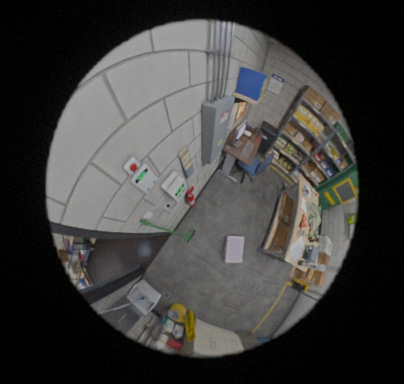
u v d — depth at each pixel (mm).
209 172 1806
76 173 144
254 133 1755
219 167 2300
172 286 1317
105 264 1280
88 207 223
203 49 217
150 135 382
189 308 1116
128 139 294
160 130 416
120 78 121
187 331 641
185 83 333
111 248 1482
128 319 468
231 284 1339
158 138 436
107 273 1191
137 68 136
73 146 105
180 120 490
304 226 863
